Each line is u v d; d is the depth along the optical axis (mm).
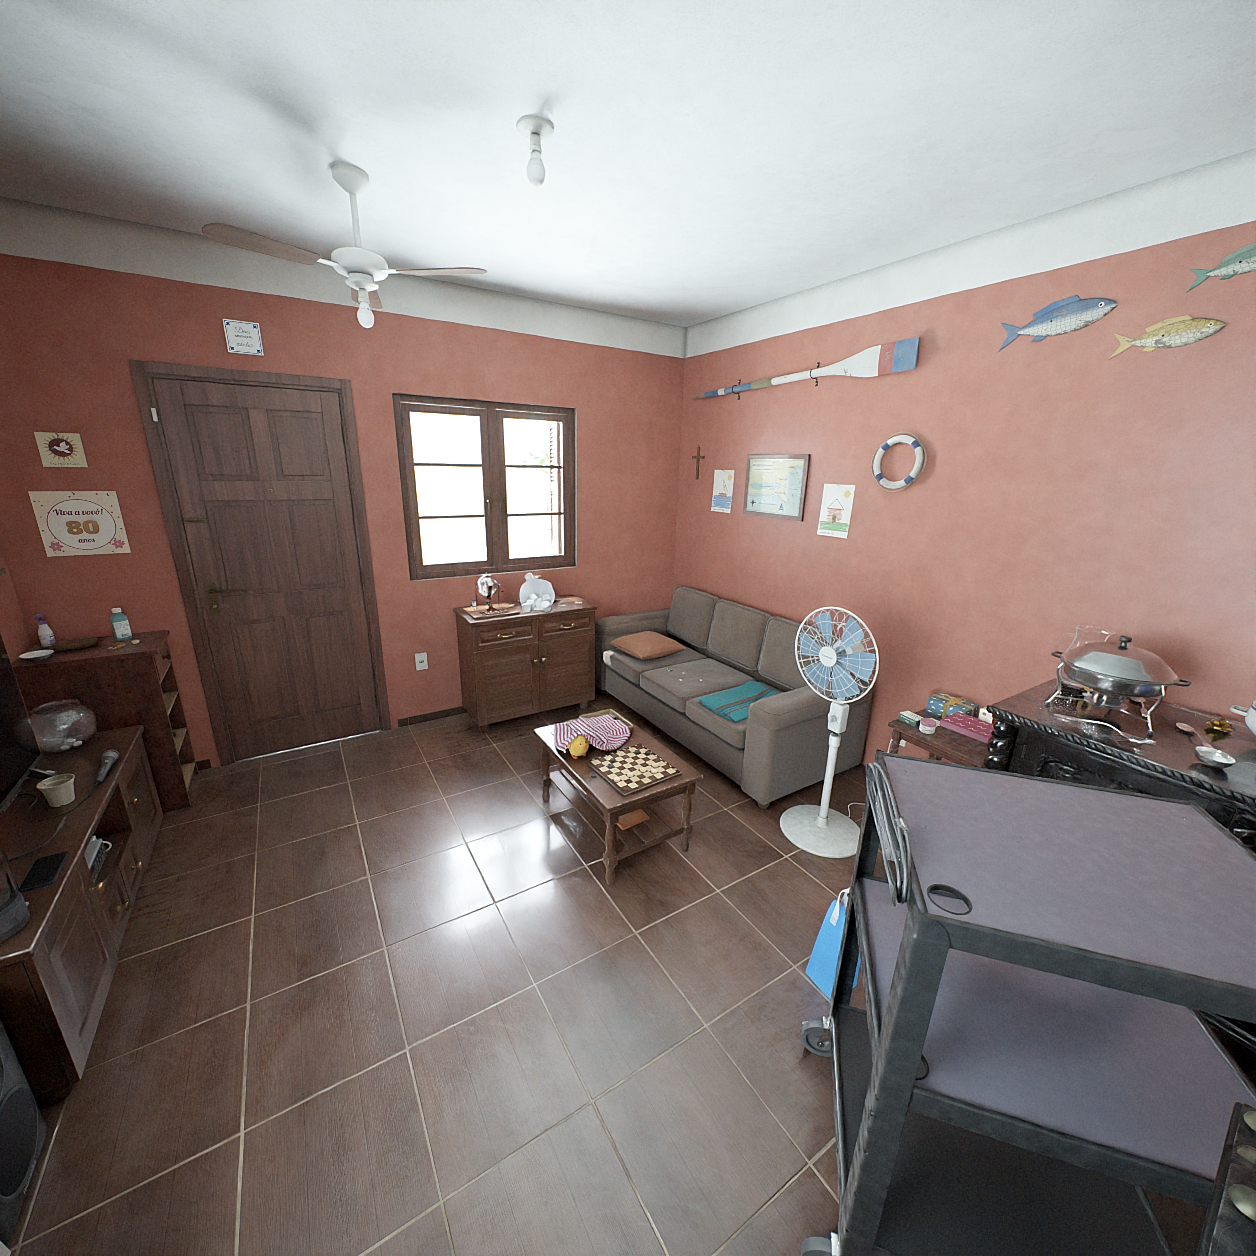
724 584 4044
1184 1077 1011
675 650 3836
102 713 2495
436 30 1296
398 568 3388
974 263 2369
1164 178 1851
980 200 2043
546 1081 1586
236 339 2693
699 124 1629
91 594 2661
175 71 1456
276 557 3030
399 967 1930
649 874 2397
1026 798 1207
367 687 3478
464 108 1581
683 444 4226
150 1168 1372
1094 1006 1142
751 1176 1384
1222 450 1825
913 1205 1188
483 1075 1597
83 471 2534
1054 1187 1224
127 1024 1716
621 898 2261
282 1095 1535
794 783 2856
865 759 3199
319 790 2944
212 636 2968
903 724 2502
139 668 2524
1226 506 1835
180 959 1941
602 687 4137
